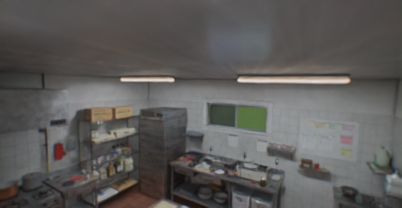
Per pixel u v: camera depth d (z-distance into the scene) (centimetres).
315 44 71.4
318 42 68.2
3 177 306.2
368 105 309.5
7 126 231.8
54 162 362.3
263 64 138.3
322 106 340.8
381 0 35.7
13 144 312.8
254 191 372.6
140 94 526.2
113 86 455.9
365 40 64.4
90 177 350.6
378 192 310.5
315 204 355.9
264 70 187.6
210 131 457.6
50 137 354.3
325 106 338.6
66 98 282.5
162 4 38.9
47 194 299.4
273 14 43.0
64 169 366.3
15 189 292.0
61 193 305.4
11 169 313.1
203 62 134.9
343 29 52.8
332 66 140.8
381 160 290.9
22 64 181.3
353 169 324.2
